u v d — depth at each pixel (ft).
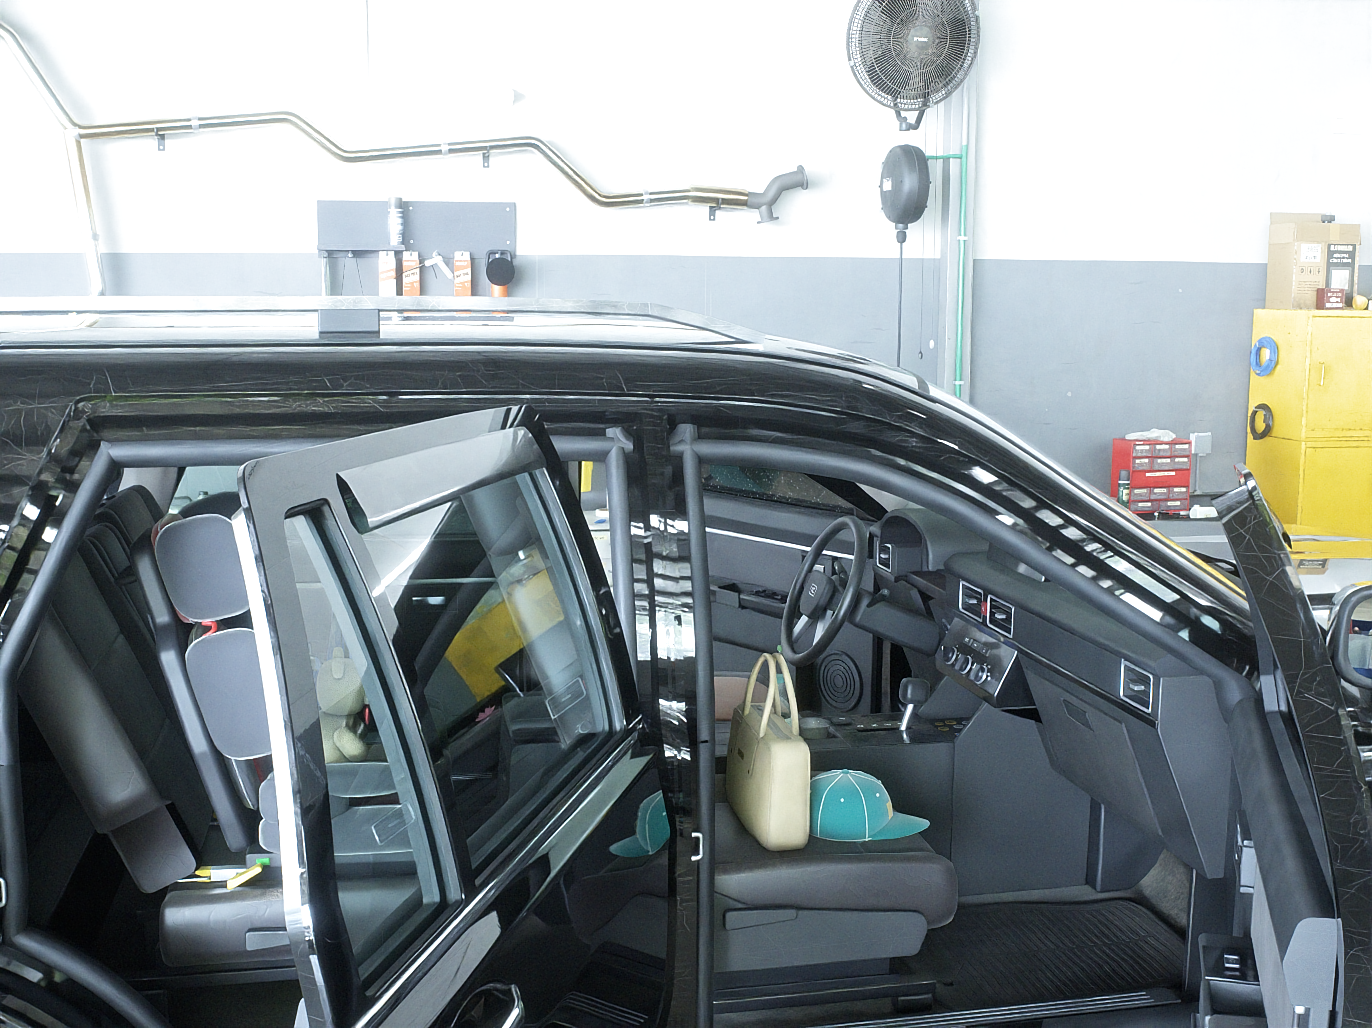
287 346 7.653
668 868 7.254
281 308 7.867
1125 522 8.224
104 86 19.558
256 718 8.075
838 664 14.425
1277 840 5.828
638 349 8.019
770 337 8.809
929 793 10.565
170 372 7.353
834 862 8.527
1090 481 23.249
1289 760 6.765
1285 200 23.230
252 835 8.437
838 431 8.016
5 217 19.546
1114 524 8.114
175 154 19.863
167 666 8.032
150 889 8.166
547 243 21.033
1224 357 23.408
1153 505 22.017
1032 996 9.166
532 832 5.707
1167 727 8.463
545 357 7.806
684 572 7.749
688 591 7.736
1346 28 23.019
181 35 19.658
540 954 5.369
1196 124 22.743
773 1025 8.842
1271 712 7.551
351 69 20.159
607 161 21.034
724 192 20.955
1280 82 22.925
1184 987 9.142
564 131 20.853
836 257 21.906
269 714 4.364
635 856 6.661
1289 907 5.235
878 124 21.741
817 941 8.487
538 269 21.061
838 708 14.478
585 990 5.843
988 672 10.590
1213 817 8.613
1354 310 22.041
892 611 12.038
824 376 8.071
